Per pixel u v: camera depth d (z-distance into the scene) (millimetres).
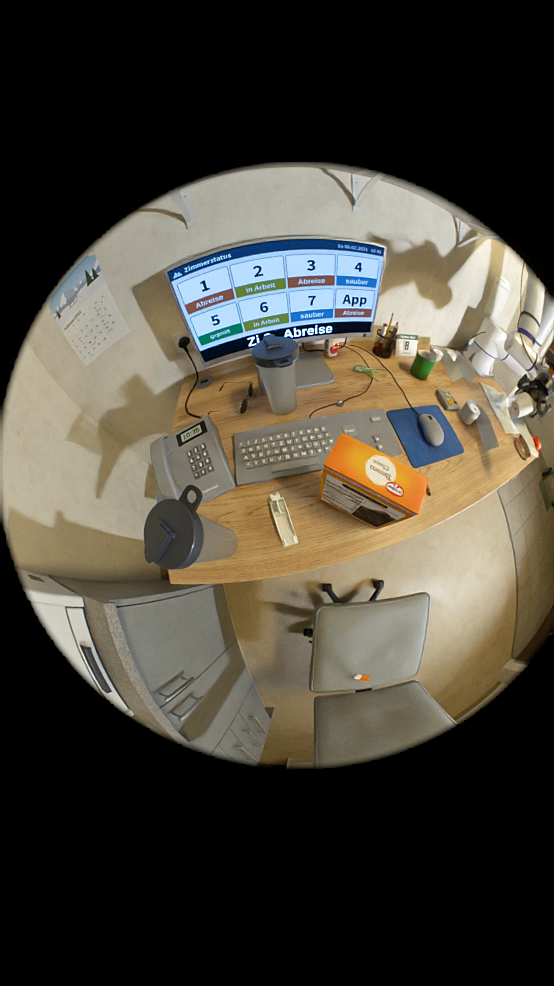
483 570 834
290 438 469
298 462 441
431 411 512
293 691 616
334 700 309
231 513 416
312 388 566
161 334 454
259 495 432
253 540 389
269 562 368
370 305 401
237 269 255
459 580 849
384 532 381
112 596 245
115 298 235
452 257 249
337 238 213
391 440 458
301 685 642
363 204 144
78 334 230
